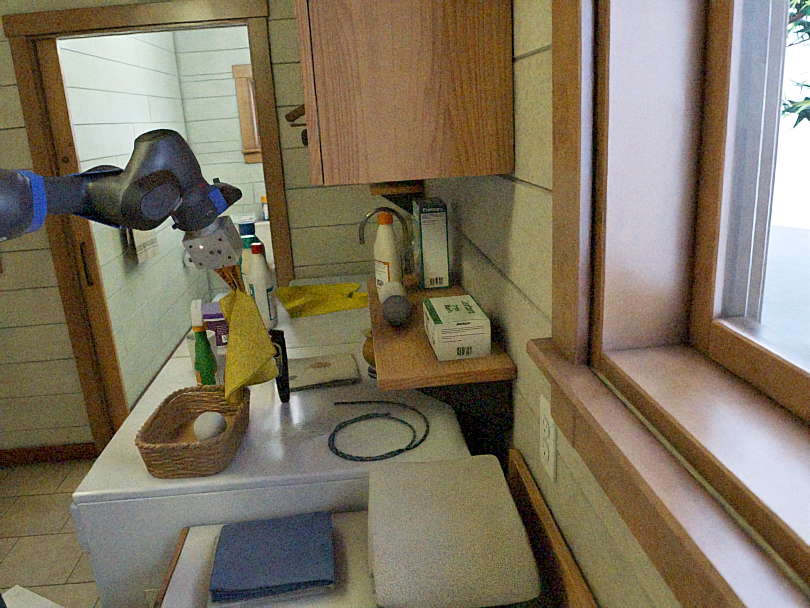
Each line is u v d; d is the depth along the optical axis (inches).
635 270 27.39
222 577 37.64
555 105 29.03
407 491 39.09
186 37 201.68
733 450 19.62
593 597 31.11
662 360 26.89
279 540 41.32
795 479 17.85
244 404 50.01
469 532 35.11
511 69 38.37
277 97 110.73
